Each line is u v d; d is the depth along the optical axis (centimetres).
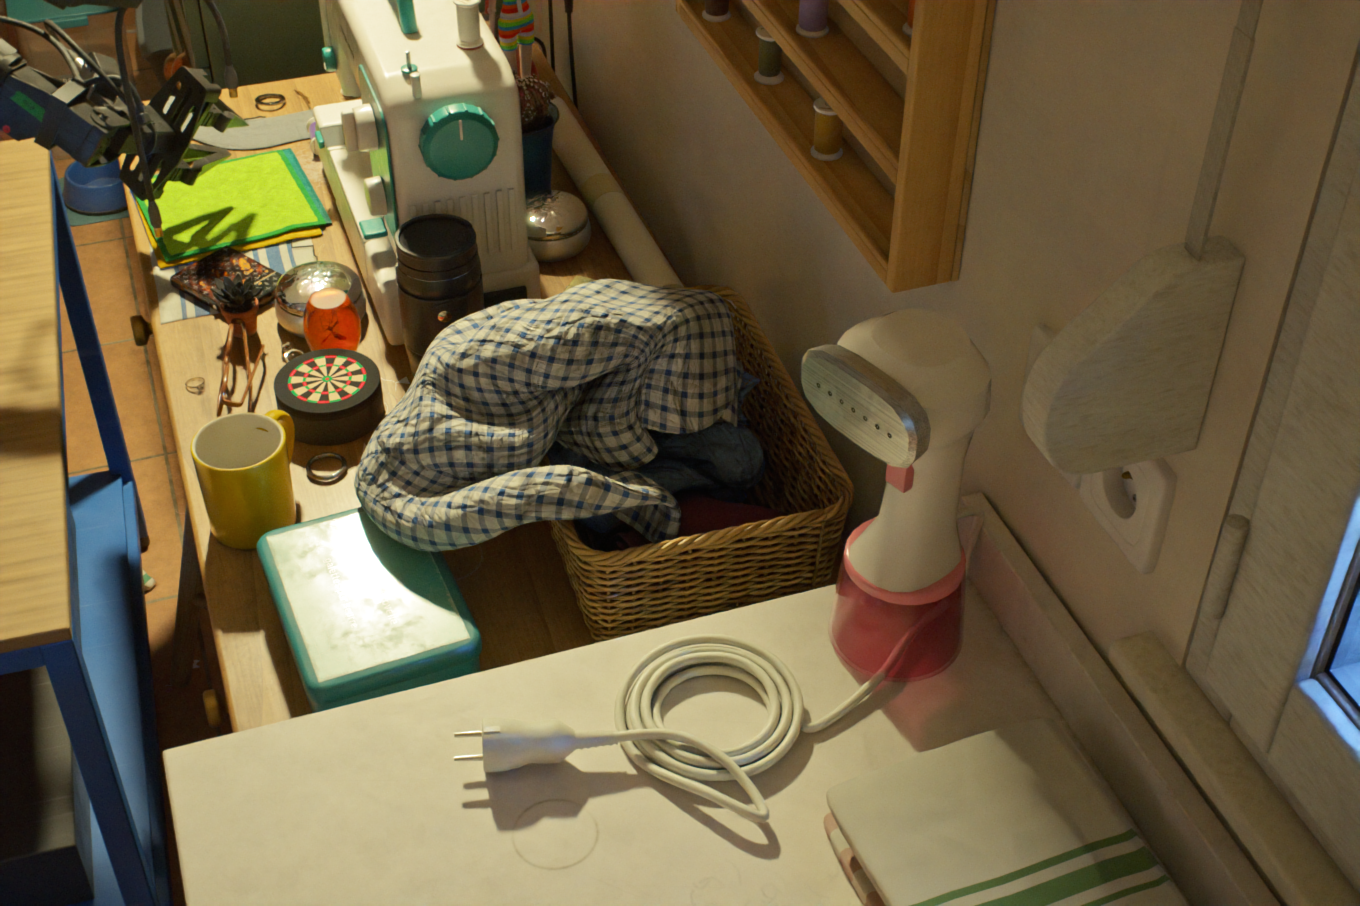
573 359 140.5
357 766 117.3
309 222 190.7
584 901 109.3
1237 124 91.6
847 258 147.7
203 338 175.8
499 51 163.4
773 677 122.2
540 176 192.7
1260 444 95.7
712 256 183.8
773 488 157.8
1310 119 85.8
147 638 228.8
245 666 141.6
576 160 197.0
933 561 119.3
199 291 179.4
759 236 168.1
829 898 109.7
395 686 135.3
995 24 114.4
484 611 146.8
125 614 228.8
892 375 107.0
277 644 143.6
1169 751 112.5
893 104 128.0
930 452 112.3
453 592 140.2
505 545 153.0
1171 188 98.8
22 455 170.8
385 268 172.0
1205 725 105.3
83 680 157.4
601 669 124.4
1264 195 90.7
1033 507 123.9
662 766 117.1
